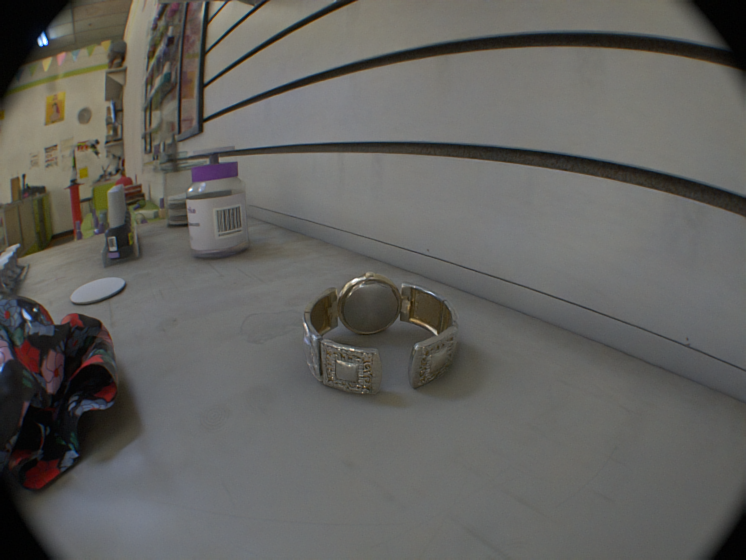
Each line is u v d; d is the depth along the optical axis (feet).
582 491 0.338
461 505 0.344
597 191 0.598
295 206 1.440
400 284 0.931
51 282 0.954
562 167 0.680
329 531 0.314
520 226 0.749
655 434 0.398
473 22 0.675
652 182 0.540
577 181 0.625
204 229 1.090
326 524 0.322
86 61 14.396
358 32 0.948
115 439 0.389
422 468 0.397
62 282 0.953
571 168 0.665
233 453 0.405
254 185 1.710
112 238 1.091
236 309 0.789
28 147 13.681
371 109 0.996
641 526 0.270
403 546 0.299
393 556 0.288
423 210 0.947
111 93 12.423
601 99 0.534
